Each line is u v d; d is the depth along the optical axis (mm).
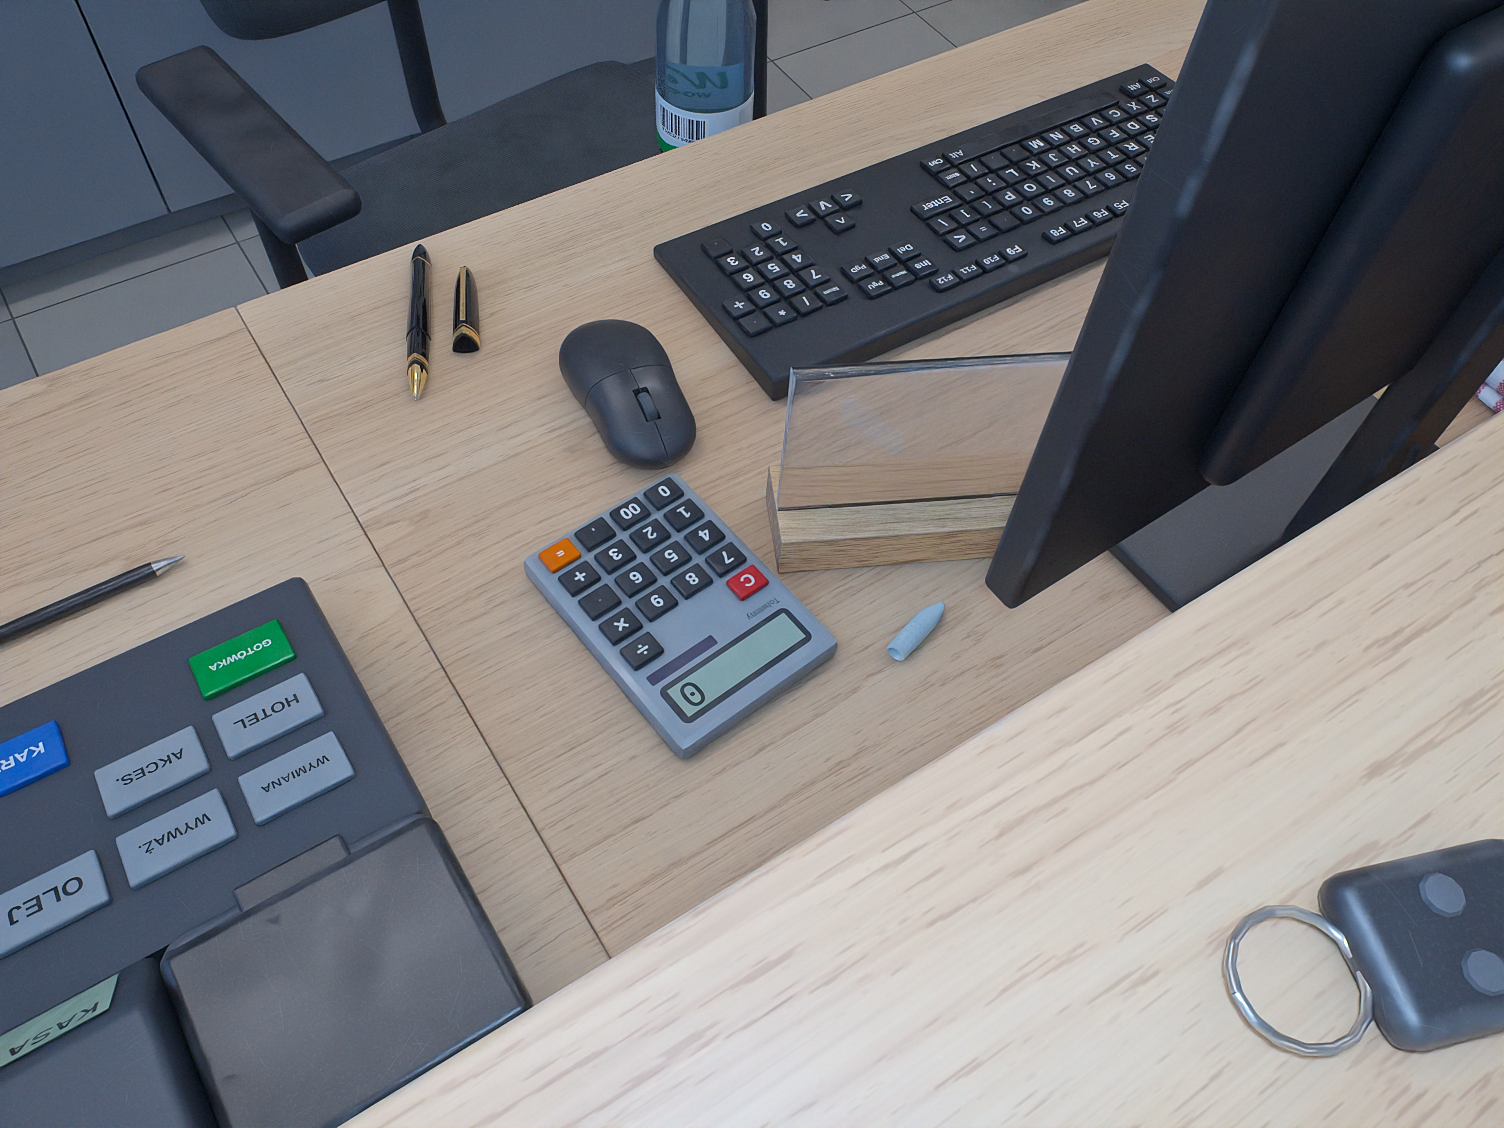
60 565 636
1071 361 414
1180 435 487
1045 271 787
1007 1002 211
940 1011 210
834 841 226
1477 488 284
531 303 764
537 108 1291
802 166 856
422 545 656
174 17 1569
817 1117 199
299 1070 428
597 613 615
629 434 673
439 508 670
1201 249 369
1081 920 220
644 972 211
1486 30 351
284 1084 425
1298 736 244
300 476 678
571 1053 203
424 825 482
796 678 611
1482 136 385
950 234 793
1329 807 236
